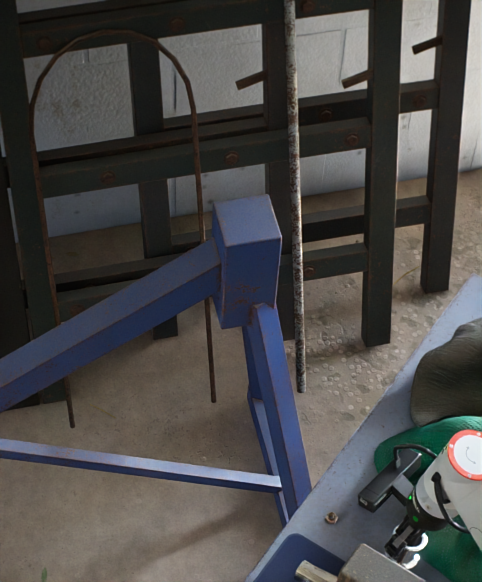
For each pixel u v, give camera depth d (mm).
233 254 2604
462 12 3289
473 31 3593
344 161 3906
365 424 2789
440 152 3533
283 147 3304
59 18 3042
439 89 3415
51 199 3778
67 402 3552
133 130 3631
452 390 2778
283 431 2966
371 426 2787
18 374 2813
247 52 3490
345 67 3605
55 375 2833
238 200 2634
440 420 2778
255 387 3492
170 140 3290
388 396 2822
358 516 2689
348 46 3545
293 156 3261
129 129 3625
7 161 3176
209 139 3309
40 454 3095
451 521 2238
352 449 2761
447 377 2767
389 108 3294
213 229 2672
